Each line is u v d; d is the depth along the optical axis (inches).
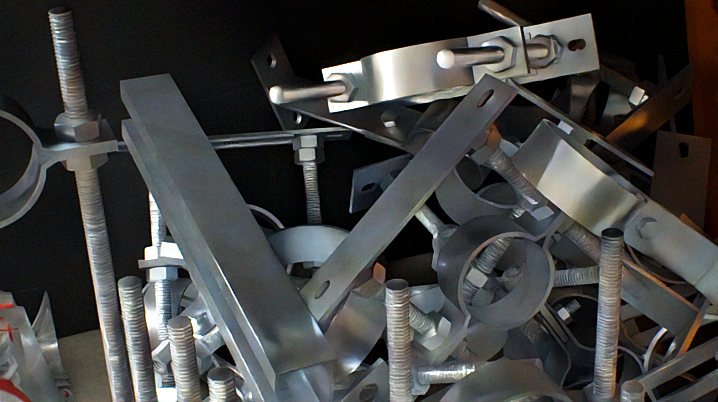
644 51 35.13
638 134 27.57
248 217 23.79
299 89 24.28
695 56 32.38
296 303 21.93
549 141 21.63
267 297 21.98
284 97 23.80
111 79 29.41
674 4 34.86
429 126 26.60
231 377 15.86
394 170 27.94
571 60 26.80
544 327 25.91
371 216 22.24
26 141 29.22
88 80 29.20
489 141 21.78
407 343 18.23
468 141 21.35
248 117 31.20
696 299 25.78
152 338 28.58
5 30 27.97
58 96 29.08
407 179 22.10
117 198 30.73
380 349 30.57
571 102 29.29
